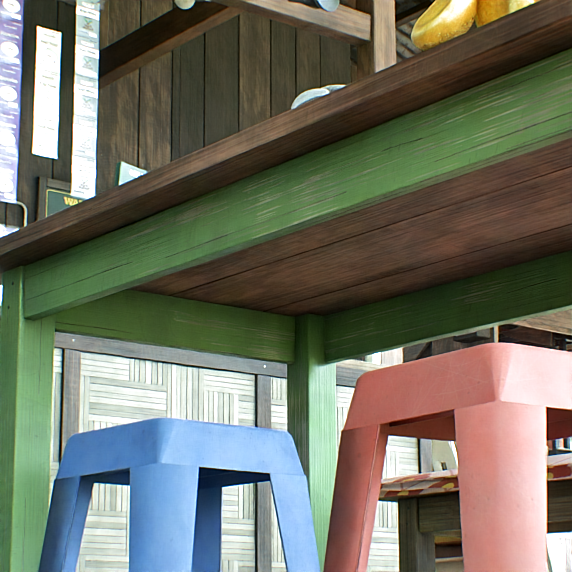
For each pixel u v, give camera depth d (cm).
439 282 233.9
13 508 213.7
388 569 401.7
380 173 161.7
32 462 216.8
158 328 238.9
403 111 159.4
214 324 245.9
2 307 224.3
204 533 218.4
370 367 411.7
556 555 460.7
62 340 350.3
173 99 650.8
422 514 254.2
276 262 221.2
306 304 248.3
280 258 219.0
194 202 189.0
